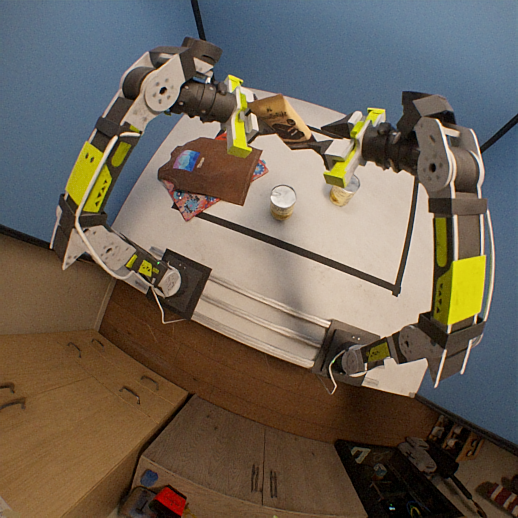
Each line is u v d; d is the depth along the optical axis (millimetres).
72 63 275
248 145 786
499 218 467
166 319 1443
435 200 193
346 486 685
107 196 229
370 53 511
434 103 163
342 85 706
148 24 390
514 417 186
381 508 460
